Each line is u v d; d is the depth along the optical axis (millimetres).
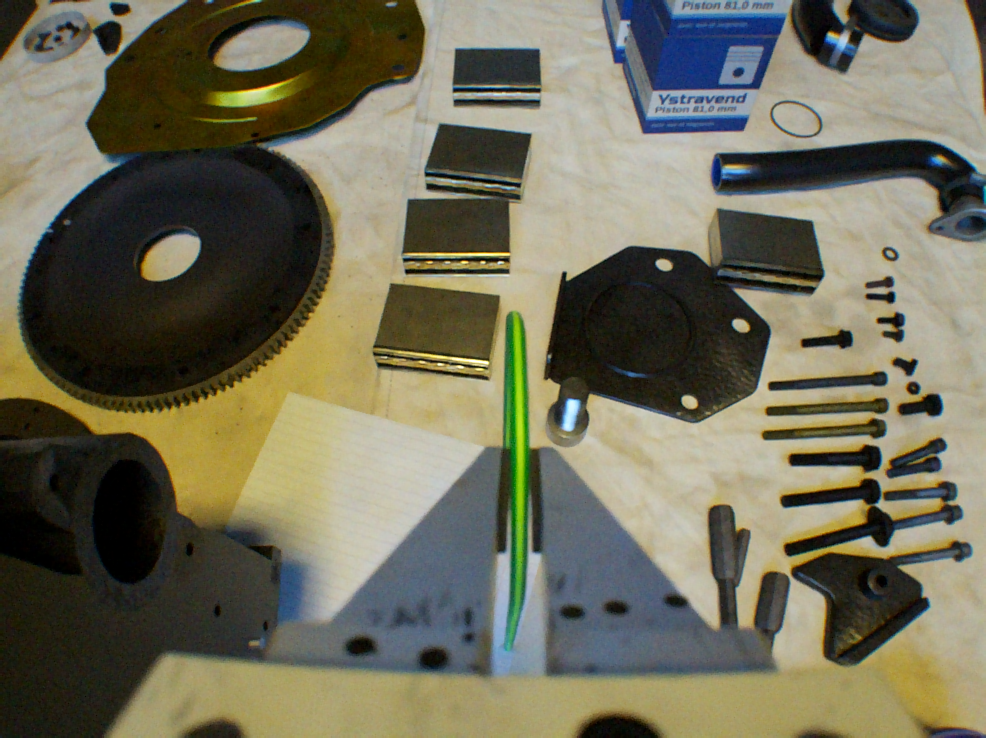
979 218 563
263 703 61
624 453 479
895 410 491
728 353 513
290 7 719
